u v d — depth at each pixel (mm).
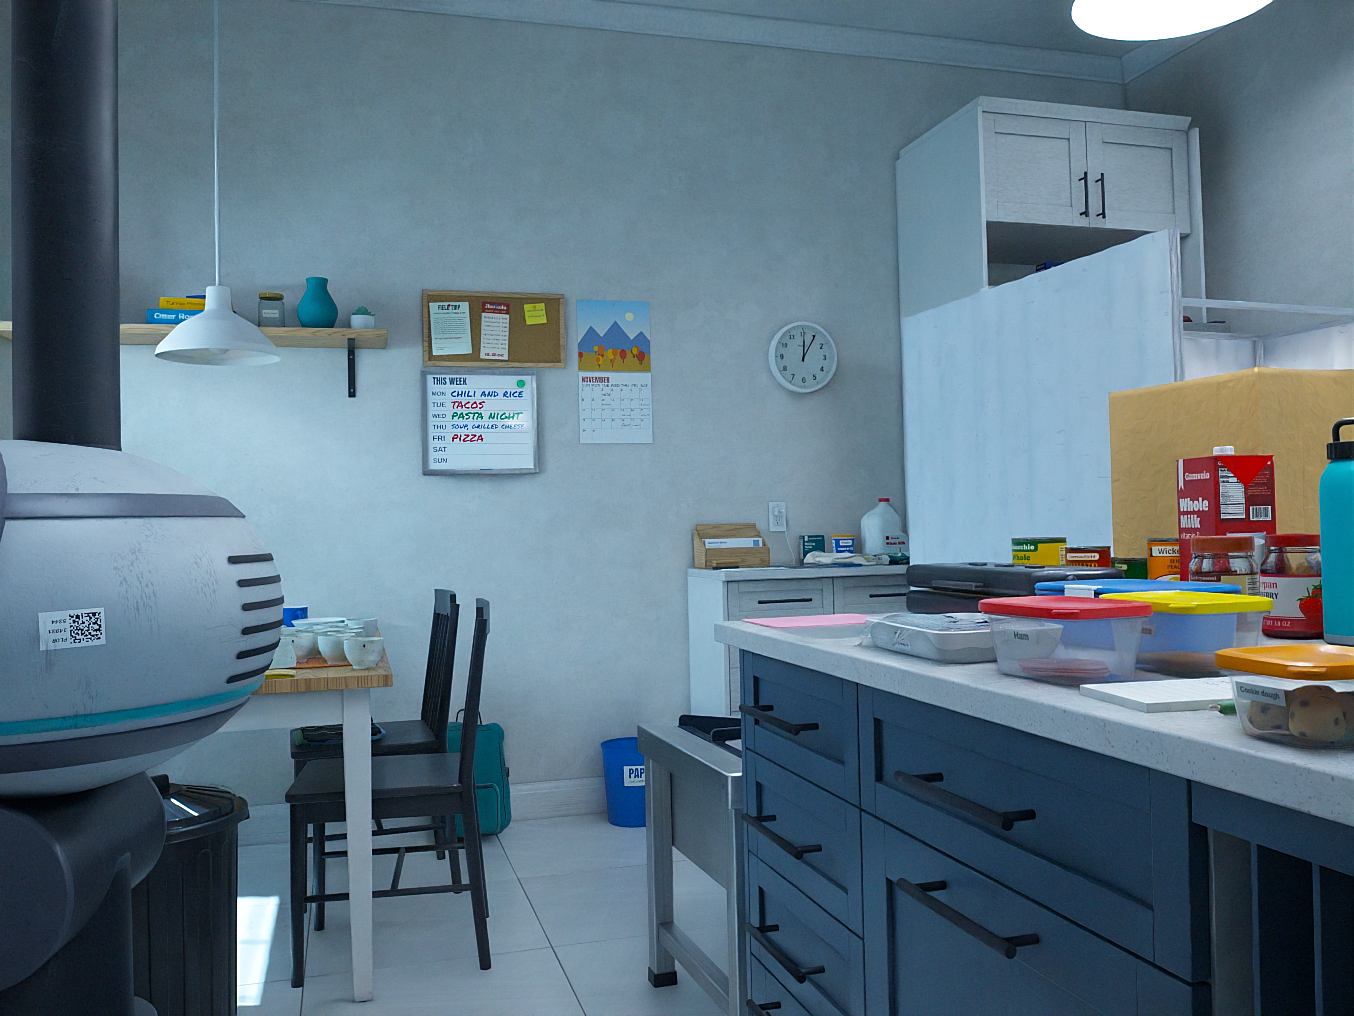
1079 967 926
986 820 979
